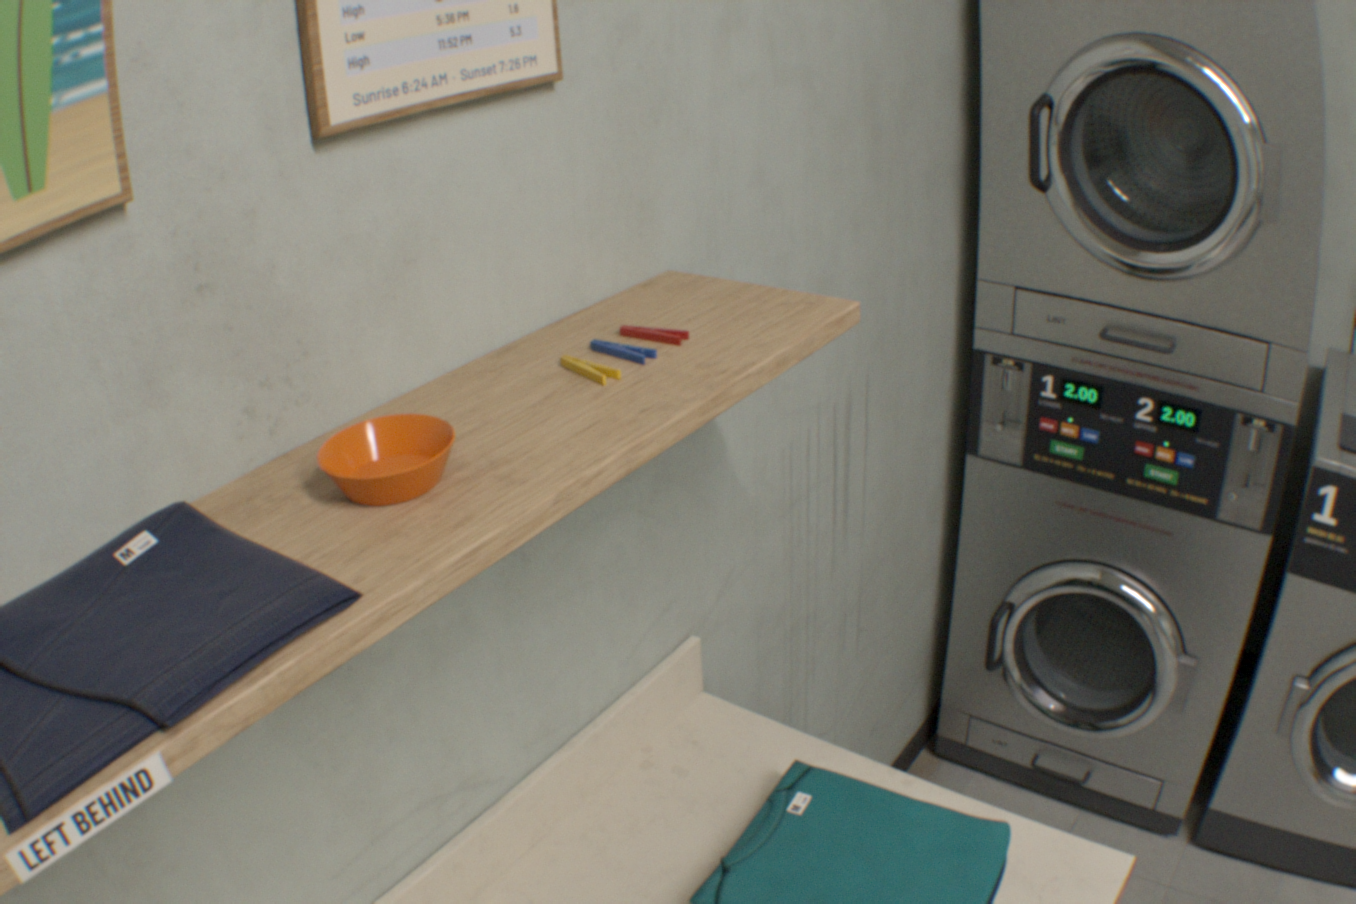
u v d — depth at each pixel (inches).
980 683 93.31
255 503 30.74
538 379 37.77
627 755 55.36
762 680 68.41
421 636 41.60
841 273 63.49
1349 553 65.07
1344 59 71.29
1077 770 89.89
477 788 46.82
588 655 51.51
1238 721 86.80
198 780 33.62
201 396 30.76
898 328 72.54
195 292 29.62
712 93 48.36
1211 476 71.00
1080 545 80.99
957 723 97.03
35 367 25.57
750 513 61.35
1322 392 77.94
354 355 35.49
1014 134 70.16
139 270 27.76
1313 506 66.03
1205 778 93.19
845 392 67.88
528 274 41.57
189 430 30.68
